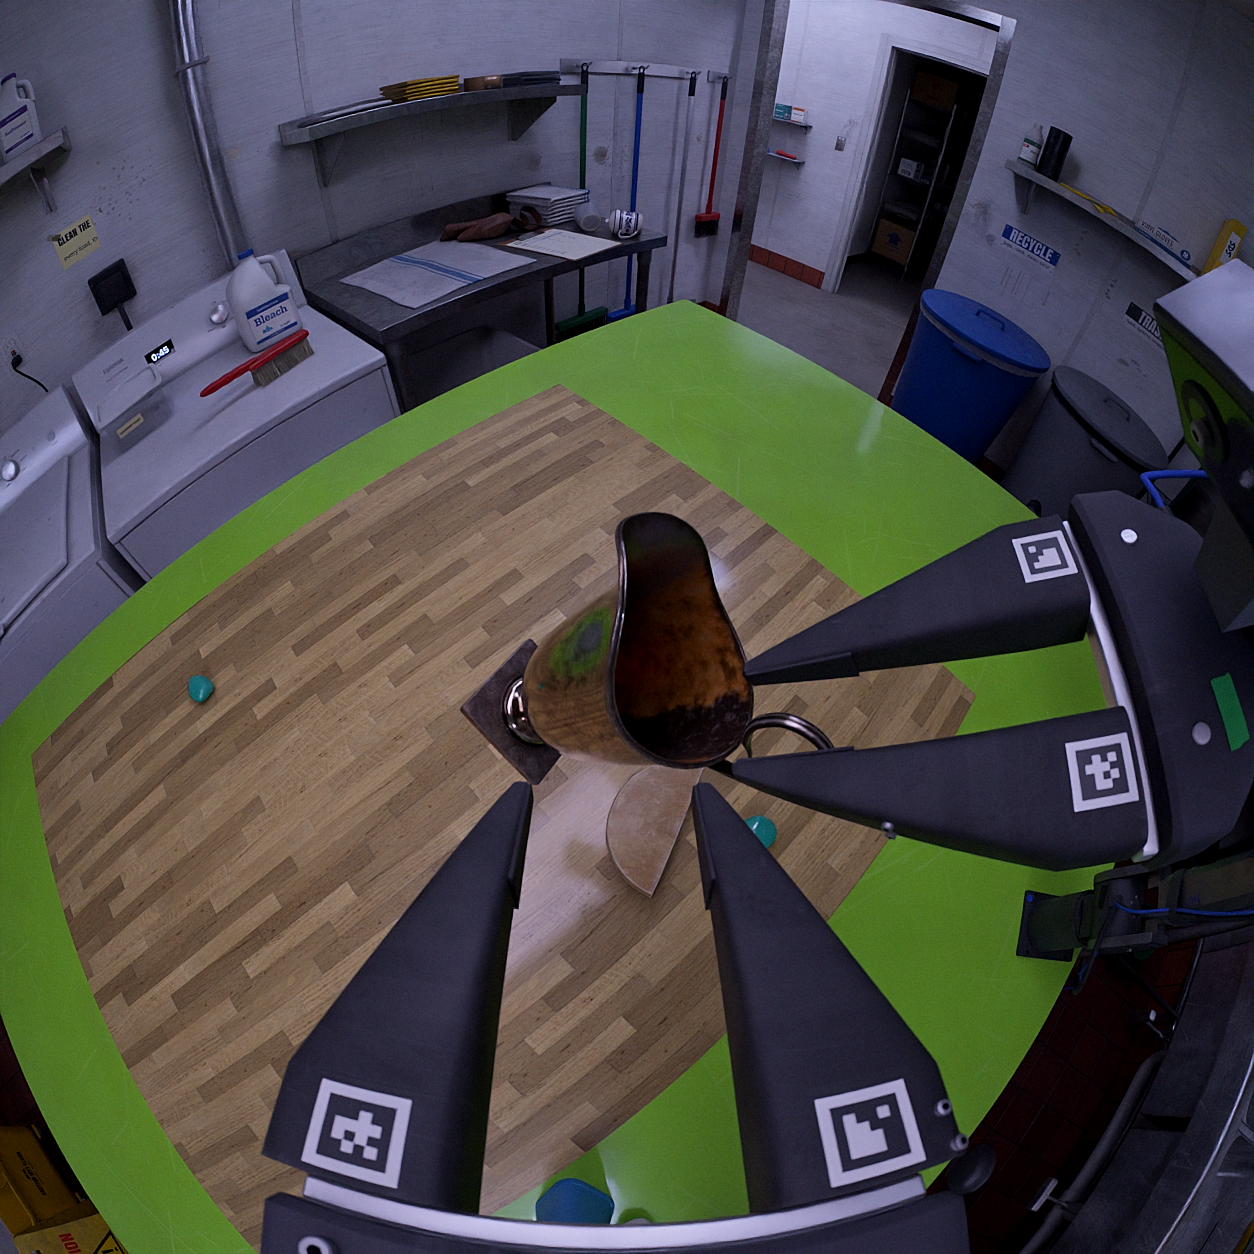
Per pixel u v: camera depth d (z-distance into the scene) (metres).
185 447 0.789
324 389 0.887
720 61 1.468
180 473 0.747
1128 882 0.320
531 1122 0.336
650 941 0.440
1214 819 0.064
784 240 3.311
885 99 2.008
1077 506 0.129
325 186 1.016
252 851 0.447
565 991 0.410
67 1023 0.267
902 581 0.162
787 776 0.151
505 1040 0.380
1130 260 1.046
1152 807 0.083
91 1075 0.241
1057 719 0.107
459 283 1.129
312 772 0.503
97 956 0.333
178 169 0.665
